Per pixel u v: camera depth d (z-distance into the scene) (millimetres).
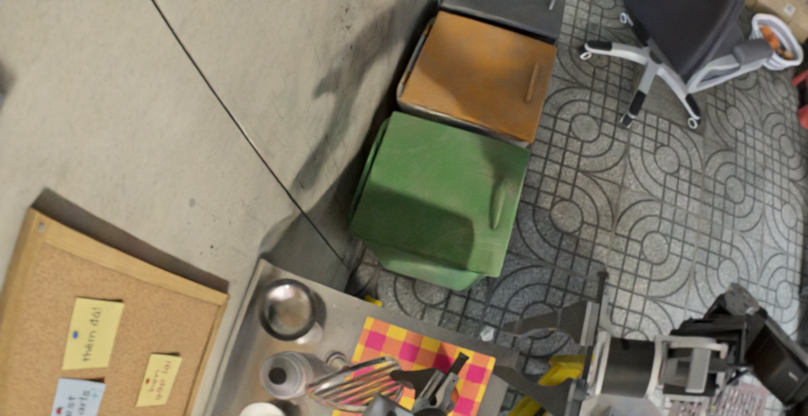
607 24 1968
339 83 892
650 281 1584
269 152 690
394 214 1068
